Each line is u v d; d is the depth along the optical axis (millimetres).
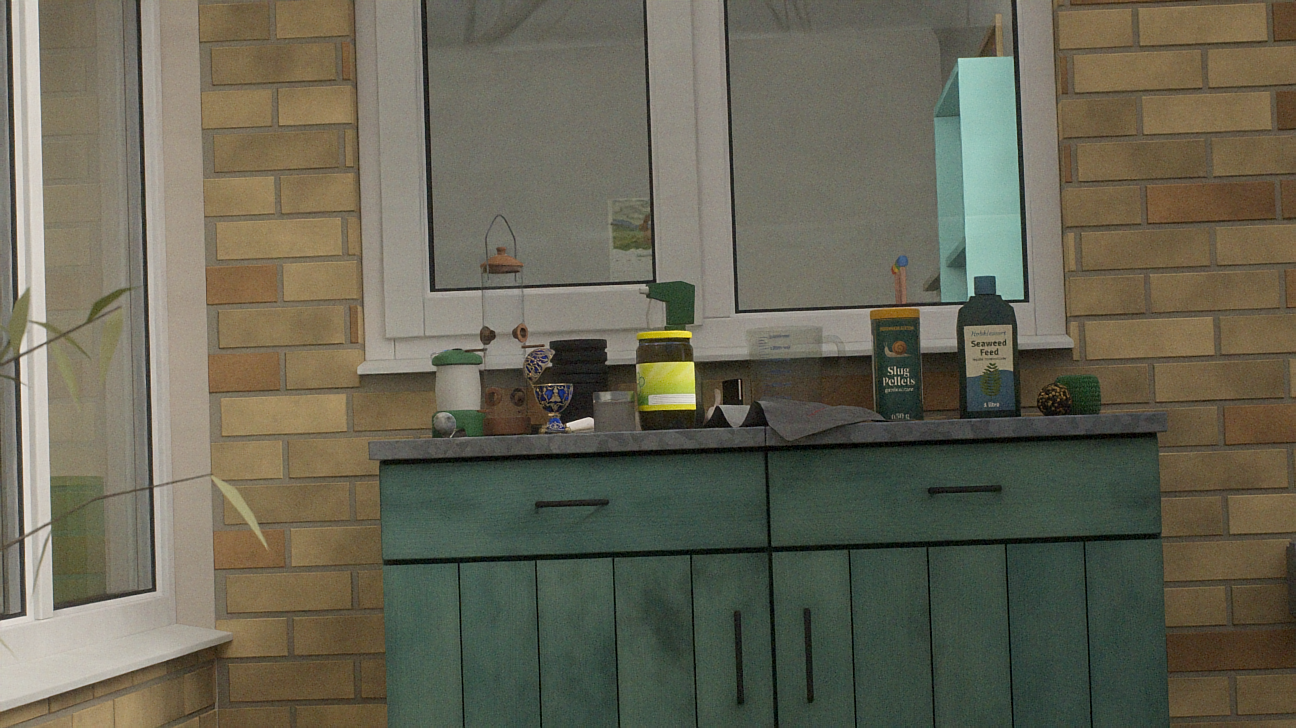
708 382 4377
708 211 4438
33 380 3586
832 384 4367
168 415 4393
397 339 4452
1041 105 4420
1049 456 3899
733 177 4460
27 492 3576
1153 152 4359
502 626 3925
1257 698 4313
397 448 3922
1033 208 4413
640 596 3917
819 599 3905
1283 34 4358
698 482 3921
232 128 4433
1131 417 3875
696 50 4450
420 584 3933
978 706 3888
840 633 3902
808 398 4368
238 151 4429
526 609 3924
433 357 4261
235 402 4410
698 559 3916
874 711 3895
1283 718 4314
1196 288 4347
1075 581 3889
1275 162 4349
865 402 4363
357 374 4403
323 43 4430
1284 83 4354
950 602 3896
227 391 4412
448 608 3929
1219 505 4330
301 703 4387
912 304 4435
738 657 3866
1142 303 4349
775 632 3906
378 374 4411
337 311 4409
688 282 4418
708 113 4445
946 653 3893
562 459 3931
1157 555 3886
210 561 4400
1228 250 4347
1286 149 4349
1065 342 4317
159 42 4429
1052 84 4421
